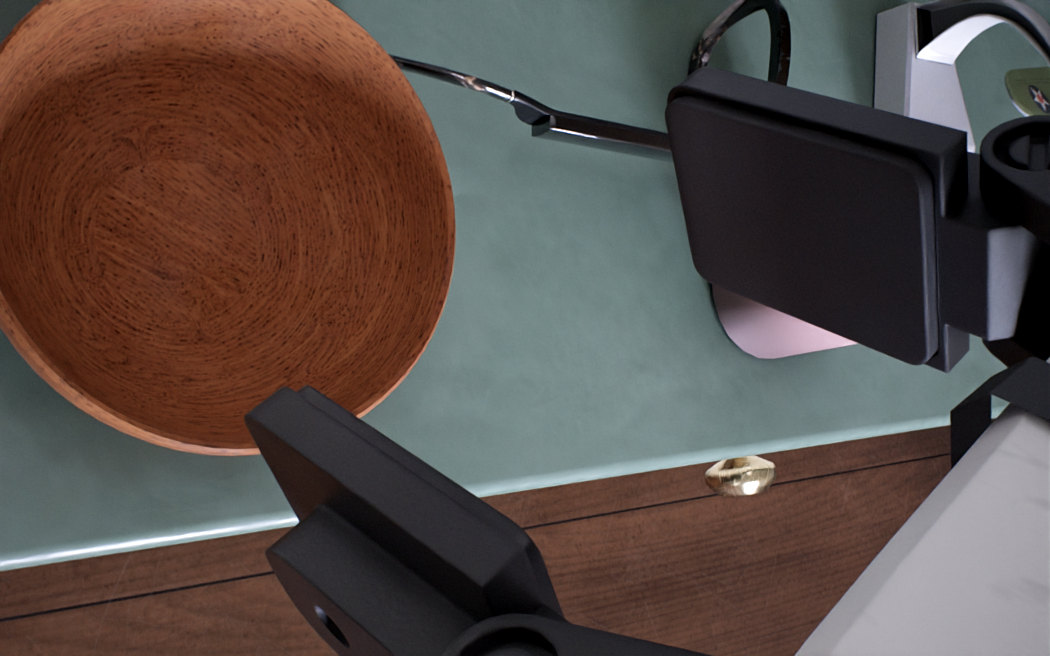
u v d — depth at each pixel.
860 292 0.148
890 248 0.140
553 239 0.401
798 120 0.141
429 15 0.387
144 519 0.315
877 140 0.134
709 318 0.435
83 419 0.310
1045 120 0.133
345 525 0.120
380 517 0.110
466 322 0.378
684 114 0.152
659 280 0.425
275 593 1.103
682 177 0.160
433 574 0.108
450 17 0.391
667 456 0.415
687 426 0.422
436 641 0.106
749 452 0.439
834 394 0.465
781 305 0.161
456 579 0.104
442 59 0.387
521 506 1.263
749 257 0.160
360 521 0.116
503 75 0.400
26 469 0.301
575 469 0.393
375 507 0.109
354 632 0.114
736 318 0.428
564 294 0.401
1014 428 0.083
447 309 0.375
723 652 1.386
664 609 1.348
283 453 0.123
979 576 0.075
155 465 0.318
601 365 0.405
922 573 0.076
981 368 0.518
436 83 0.385
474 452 0.373
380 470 0.113
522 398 0.386
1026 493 0.079
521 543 0.105
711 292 0.438
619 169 0.422
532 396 0.388
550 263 0.399
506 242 0.391
